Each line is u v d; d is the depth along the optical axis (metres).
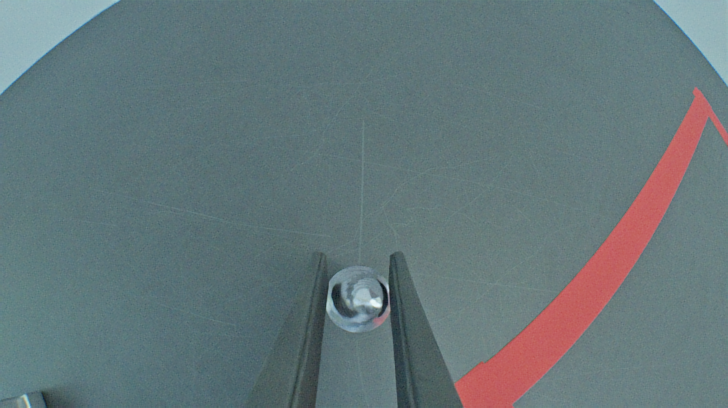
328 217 0.171
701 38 0.299
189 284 0.154
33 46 0.196
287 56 0.206
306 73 0.201
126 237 0.159
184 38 0.213
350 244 0.167
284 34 0.214
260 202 0.171
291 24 0.218
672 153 0.209
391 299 0.094
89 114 0.187
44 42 0.204
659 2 0.338
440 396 0.051
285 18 0.221
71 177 0.169
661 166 0.202
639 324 0.157
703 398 0.134
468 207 0.177
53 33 0.206
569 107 0.209
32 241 0.150
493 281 0.164
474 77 0.209
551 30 0.243
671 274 0.169
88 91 0.195
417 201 0.176
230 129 0.185
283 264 0.161
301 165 0.179
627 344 0.152
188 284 0.154
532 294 0.162
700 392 0.136
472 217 0.175
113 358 0.135
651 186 0.193
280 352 0.061
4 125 0.182
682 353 0.148
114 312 0.144
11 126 0.182
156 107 0.189
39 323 0.133
